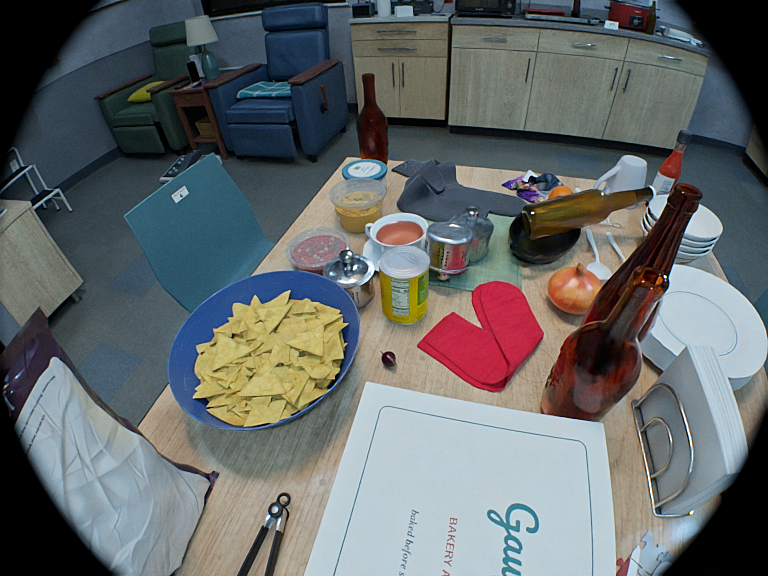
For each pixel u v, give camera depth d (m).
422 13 2.663
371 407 0.377
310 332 0.473
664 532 0.315
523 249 0.612
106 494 0.230
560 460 0.324
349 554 0.277
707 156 2.627
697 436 0.300
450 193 0.819
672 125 2.360
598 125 2.546
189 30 2.360
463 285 0.604
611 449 0.392
